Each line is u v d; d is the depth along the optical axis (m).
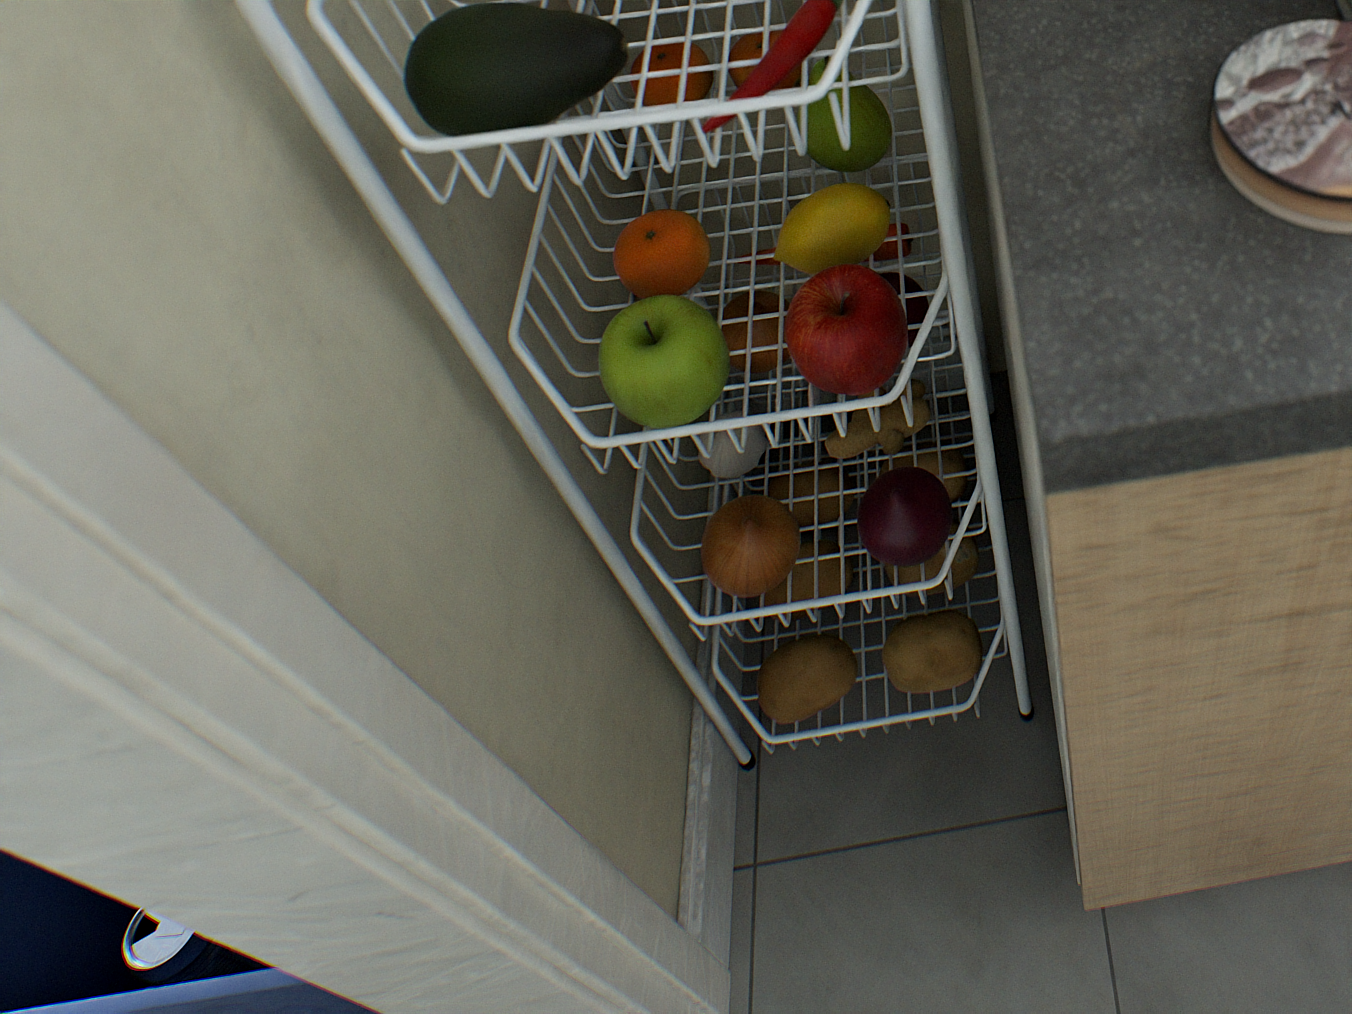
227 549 0.432
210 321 0.466
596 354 0.913
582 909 0.710
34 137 0.389
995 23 0.508
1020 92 0.476
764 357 1.008
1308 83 0.445
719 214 1.164
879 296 0.714
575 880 0.702
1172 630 0.558
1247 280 0.403
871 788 1.096
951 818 1.075
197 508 0.419
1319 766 0.737
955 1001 0.977
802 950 1.006
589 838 0.777
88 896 0.964
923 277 1.114
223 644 0.433
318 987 0.848
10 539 0.347
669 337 0.696
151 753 0.418
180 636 0.412
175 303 0.447
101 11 0.427
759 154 0.548
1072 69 0.485
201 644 0.422
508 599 0.702
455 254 0.690
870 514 0.882
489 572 0.681
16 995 0.890
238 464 0.471
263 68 0.523
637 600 0.855
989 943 1.005
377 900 0.556
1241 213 0.425
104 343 0.408
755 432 0.963
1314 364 0.377
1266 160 0.417
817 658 1.046
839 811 1.082
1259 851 0.854
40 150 0.391
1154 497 0.466
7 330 0.347
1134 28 0.502
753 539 0.861
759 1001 0.982
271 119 0.524
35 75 0.393
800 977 0.993
